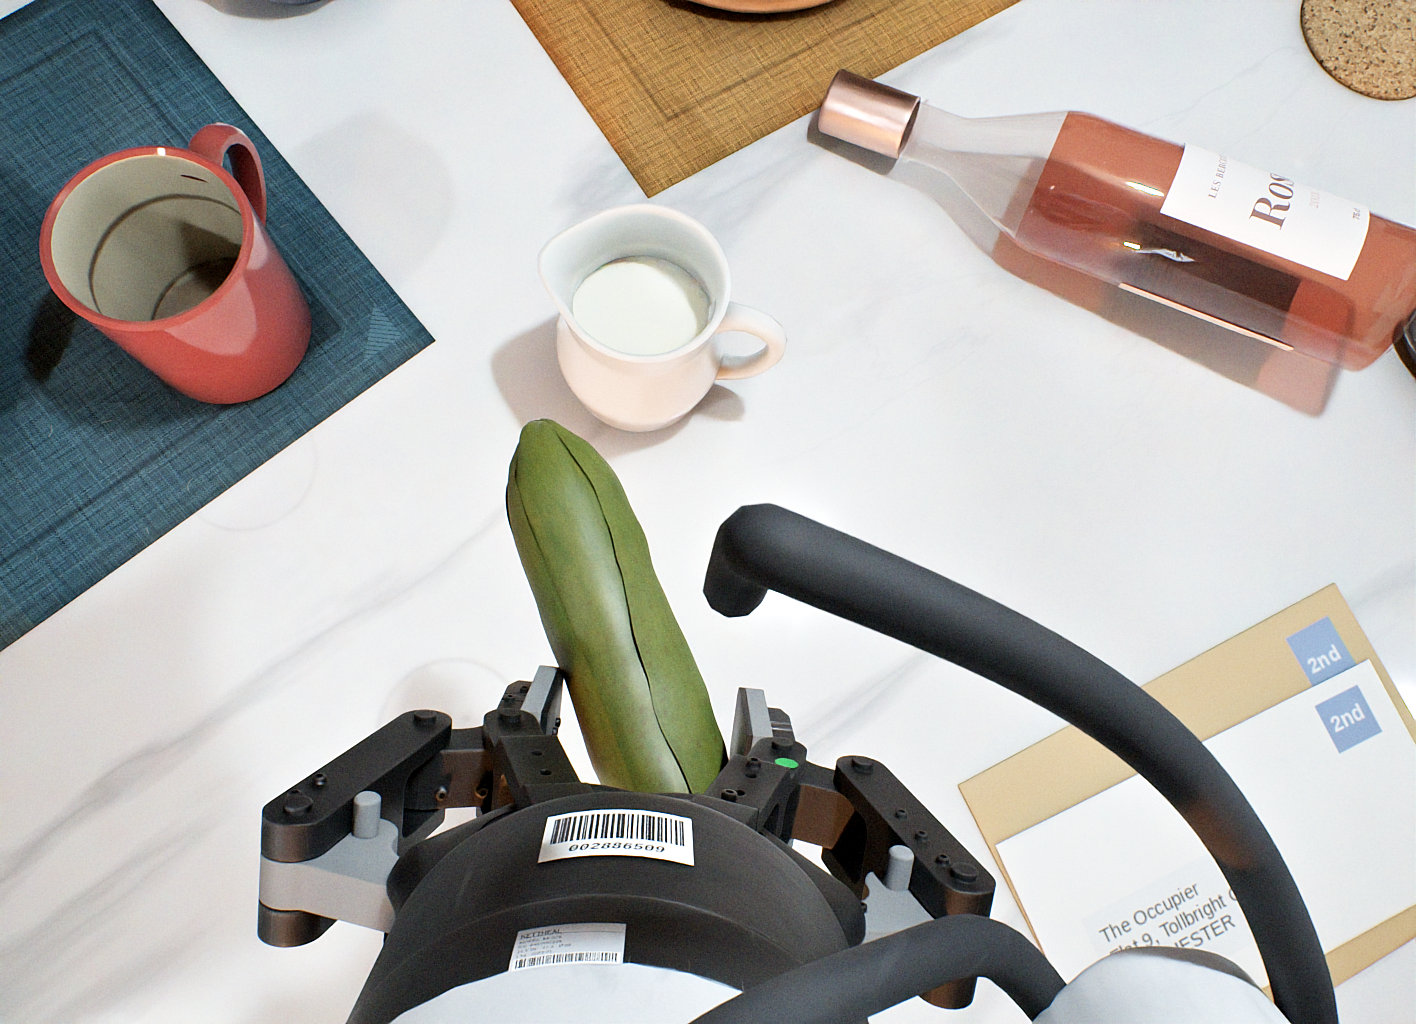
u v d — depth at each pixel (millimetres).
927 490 519
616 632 265
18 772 447
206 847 448
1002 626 81
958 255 552
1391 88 601
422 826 224
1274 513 535
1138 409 541
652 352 461
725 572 85
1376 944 486
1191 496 532
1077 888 477
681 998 108
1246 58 601
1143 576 520
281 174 522
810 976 86
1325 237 471
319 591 478
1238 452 541
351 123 535
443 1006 109
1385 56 606
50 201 506
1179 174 482
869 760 237
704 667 487
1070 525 522
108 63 527
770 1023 78
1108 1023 107
